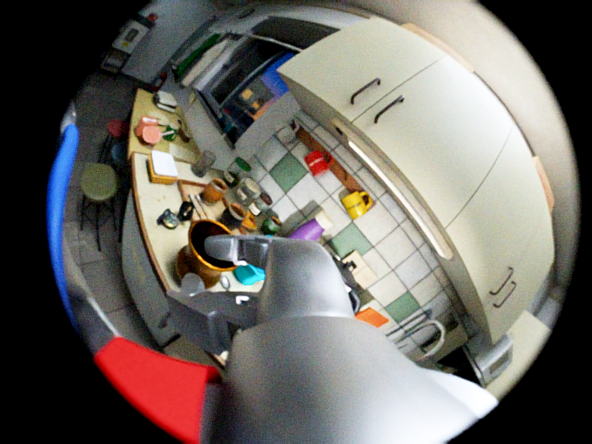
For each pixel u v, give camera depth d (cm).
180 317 5.2
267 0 88.1
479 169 31.3
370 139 40.1
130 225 33.7
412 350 63.9
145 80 147.7
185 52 128.4
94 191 27.8
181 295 5.9
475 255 32.2
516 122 39.5
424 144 36.1
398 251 67.7
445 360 52.8
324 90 42.4
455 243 34.4
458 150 33.2
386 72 37.1
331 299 5.3
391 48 35.5
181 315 5.2
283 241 9.9
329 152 69.3
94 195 27.5
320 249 8.7
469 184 32.7
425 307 63.4
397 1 35.7
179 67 95.1
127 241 36.5
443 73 31.4
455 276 48.5
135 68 98.0
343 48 39.9
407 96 36.2
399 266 67.6
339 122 46.4
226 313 5.6
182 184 45.0
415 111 36.0
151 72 145.0
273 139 81.4
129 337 27.8
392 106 37.7
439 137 34.7
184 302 5.4
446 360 52.2
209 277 26.7
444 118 33.6
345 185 71.3
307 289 5.6
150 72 142.6
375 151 44.3
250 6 94.3
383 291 69.4
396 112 37.6
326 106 45.7
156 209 30.7
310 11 74.3
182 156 75.1
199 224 27.6
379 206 69.6
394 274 68.1
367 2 52.0
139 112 51.2
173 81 124.6
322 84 42.5
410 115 36.6
